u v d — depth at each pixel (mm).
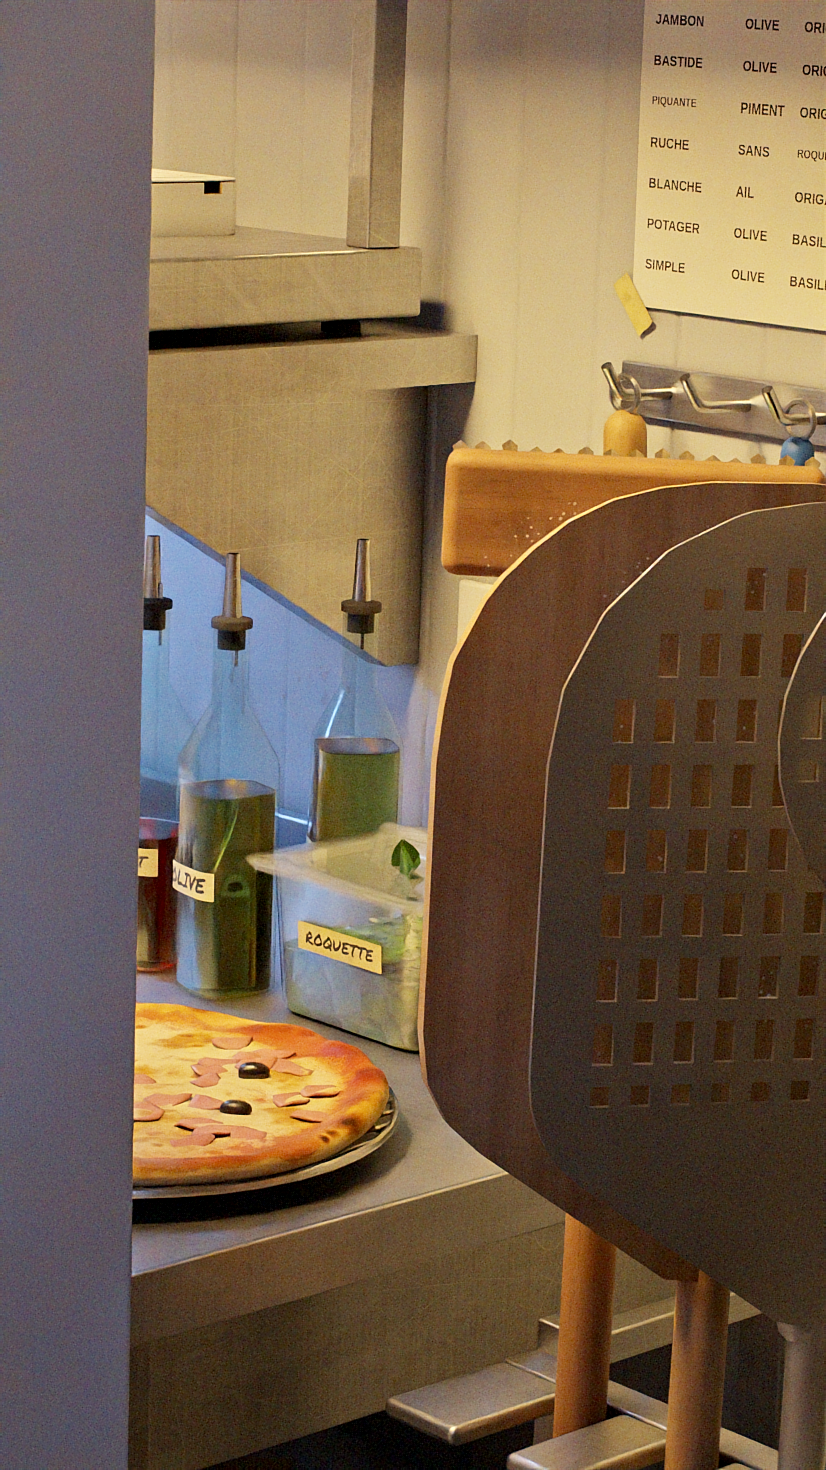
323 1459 2723
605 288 2470
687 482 1919
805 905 1912
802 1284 1883
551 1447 1977
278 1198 2092
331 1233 2060
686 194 2402
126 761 1606
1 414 1527
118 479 1574
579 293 2488
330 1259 2063
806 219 2328
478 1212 2139
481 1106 1889
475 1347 2247
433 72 2568
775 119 2338
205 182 2613
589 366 2490
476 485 1924
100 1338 1656
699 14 2375
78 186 1532
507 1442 2682
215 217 2584
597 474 1920
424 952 1870
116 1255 1653
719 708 1806
